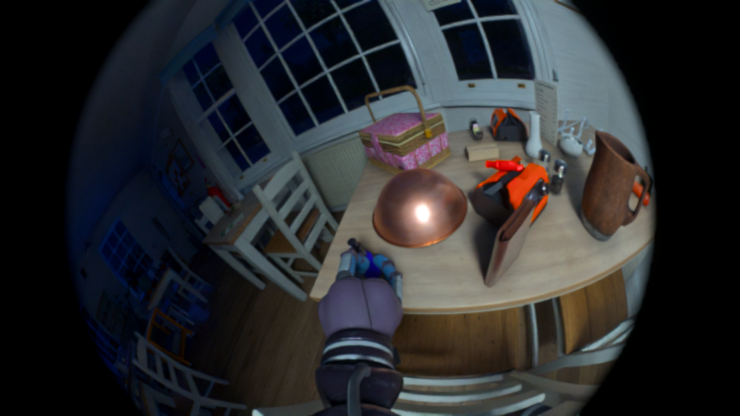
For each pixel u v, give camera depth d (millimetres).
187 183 1794
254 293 1537
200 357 1027
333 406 58
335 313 141
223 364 941
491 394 157
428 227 329
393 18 706
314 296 355
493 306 204
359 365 86
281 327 1133
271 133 1489
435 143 492
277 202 1180
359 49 924
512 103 606
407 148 464
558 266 165
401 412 153
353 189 1607
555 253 181
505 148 439
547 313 478
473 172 429
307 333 1034
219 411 520
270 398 673
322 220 1210
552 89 231
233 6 549
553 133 312
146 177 2261
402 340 451
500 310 373
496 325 349
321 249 1641
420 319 479
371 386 75
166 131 1057
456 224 332
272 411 90
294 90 1233
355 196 586
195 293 1603
